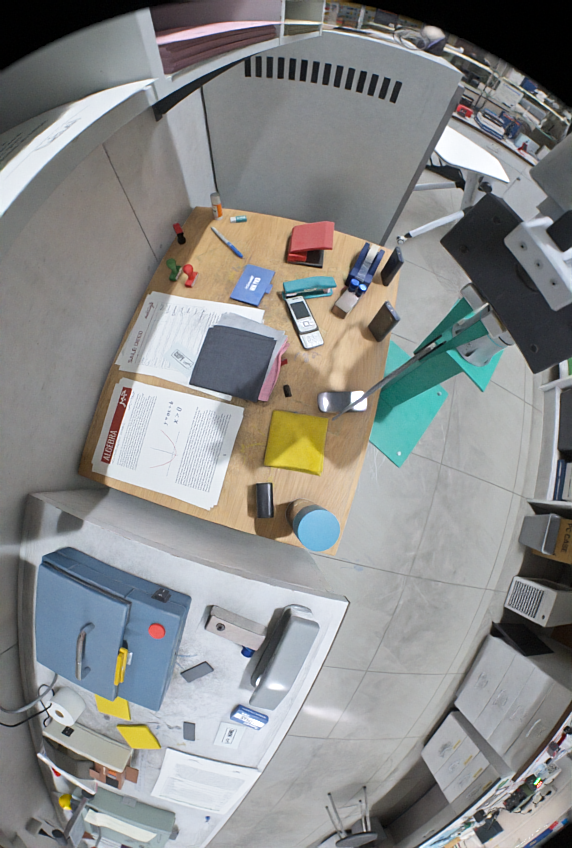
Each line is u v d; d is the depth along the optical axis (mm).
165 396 615
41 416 455
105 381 640
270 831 1237
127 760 386
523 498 1349
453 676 1310
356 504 1349
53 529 451
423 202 1426
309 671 442
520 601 1191
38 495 469
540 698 671
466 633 1320
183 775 421
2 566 407
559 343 105
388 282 610
